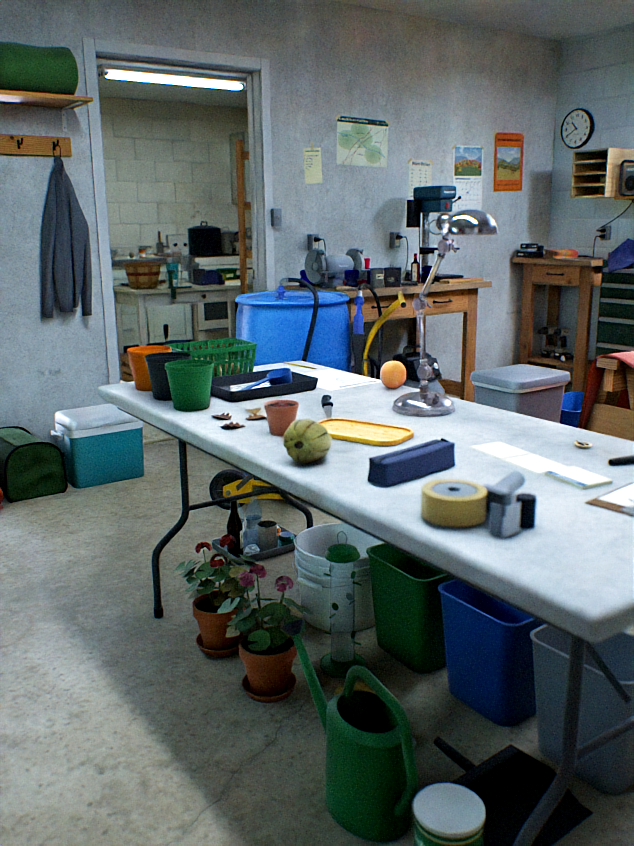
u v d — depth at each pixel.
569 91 5.732
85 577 2.836
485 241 5.716
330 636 2.412
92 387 4.287
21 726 1.997
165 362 2.188
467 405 2.131
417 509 1.369
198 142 8.130
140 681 2.187
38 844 1.616
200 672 2.228
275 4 4.439
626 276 5.035
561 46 5.667
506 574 1.119
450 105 5.286
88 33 3.914
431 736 1.939
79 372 4.230
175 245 8.095
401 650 2.241
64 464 3.705
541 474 1.548
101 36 3.952
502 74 5.489
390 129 5.051
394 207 5.193
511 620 2.098
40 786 1.783
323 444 1.601
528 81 5.640
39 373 4.112
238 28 4.346
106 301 4.224
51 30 3.817
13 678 2.209
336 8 4.660
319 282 4.533
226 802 1.727
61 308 4.026
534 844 1.597
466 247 5.624
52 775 1.818
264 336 3.341
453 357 5.768
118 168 7.724
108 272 4.199
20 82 3.556
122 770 1.832
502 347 6.039
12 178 3.852
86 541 3.158
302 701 2.087
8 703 2.094
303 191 4.782
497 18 5.084
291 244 4.809
